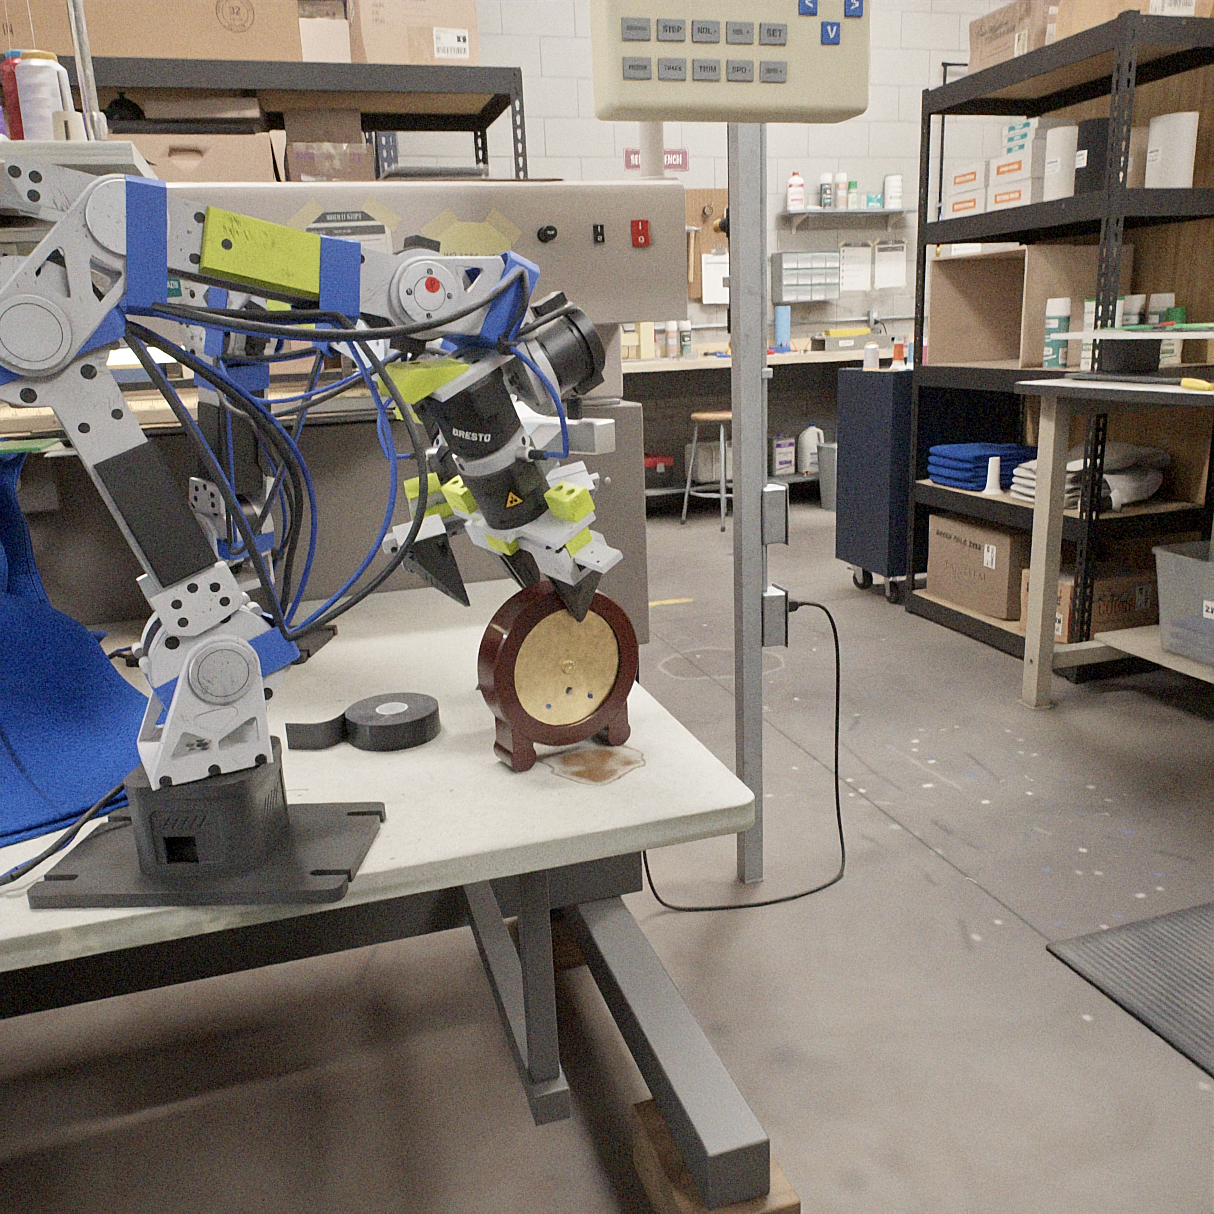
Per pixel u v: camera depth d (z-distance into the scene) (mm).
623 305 1343
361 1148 1462
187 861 711
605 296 1334
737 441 1887
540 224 1289
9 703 922
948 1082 1537
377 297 679
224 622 673
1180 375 2542
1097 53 2776
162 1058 1665
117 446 621
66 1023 1762
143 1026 1746
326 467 1418
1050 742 2722
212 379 647
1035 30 3137
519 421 768
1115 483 3155
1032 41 3146
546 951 1110
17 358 577
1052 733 2779
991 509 3421
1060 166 3040
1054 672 3242
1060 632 3245
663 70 1063
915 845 2226
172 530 641
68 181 581
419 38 2965
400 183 1243
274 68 2814
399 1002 1778
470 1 2991
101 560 1363
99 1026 1751
